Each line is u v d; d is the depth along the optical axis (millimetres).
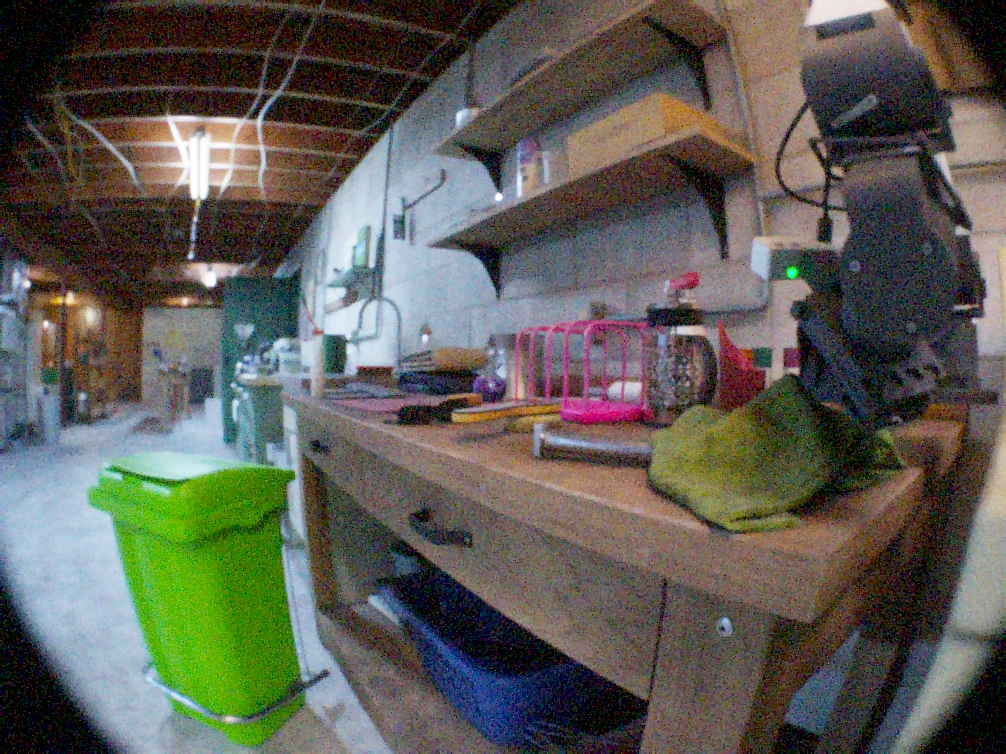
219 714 782
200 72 1993
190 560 814
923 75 146
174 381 10989
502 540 491
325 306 3984
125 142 2369
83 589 1341
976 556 66
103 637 1081
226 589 875
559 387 1463
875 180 151
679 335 688
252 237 5435
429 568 1737
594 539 320
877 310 173
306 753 882
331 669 1321
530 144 1401
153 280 7534
